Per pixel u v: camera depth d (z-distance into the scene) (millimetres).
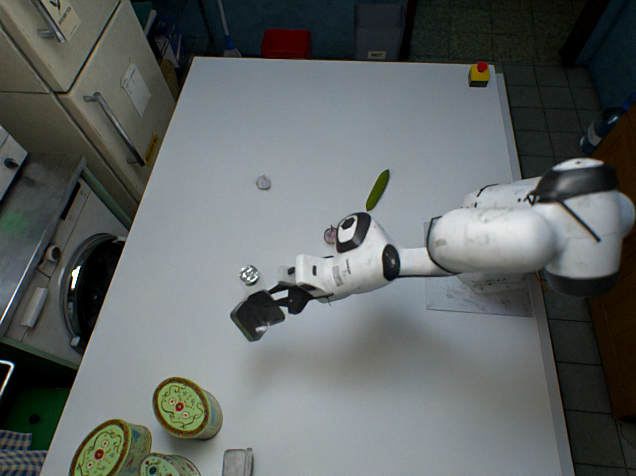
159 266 1299
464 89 1636
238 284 1259
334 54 2835
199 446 1043
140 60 1600
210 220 1377
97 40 1359
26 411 1521
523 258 590
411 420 1054
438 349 1139
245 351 1157
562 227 602
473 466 999
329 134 1546
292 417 1068
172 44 2486
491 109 1577
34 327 1261
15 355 1281
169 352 1164
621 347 1639
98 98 1277
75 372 1487
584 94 2589
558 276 636
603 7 2381
